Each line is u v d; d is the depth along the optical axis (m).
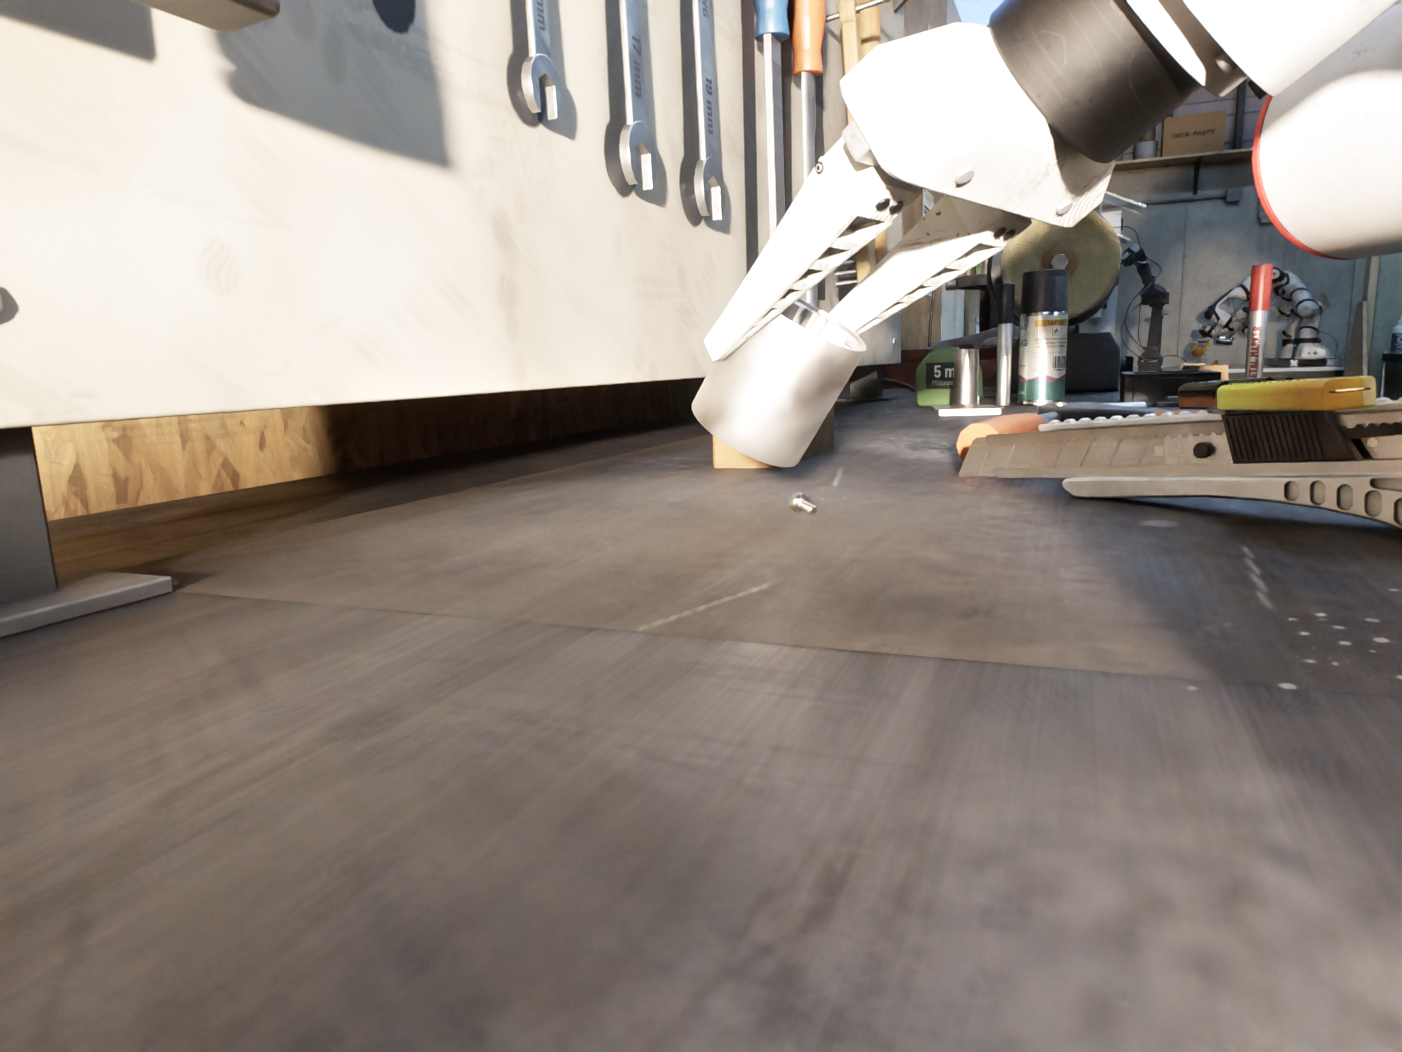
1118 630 0.203
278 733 0.160
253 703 0.175
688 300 0.609
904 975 0.092
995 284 2.082
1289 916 0.100
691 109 0.600
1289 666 0.177
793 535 0.325
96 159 0.242
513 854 0.118
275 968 0.097
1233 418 0.332
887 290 0.332
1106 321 5.423
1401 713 0.153
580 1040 0.085
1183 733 0.148
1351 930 0.097
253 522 0.393
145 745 0.157
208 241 0.274
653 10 0.543
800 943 0.098
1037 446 0.404
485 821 0.127
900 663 0.186
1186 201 7.733
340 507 0.429
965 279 2.141
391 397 0.349
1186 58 0.221
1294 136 0.312
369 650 0.206
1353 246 0.321
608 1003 0.090
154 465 0.479
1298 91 0.313
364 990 0.093
